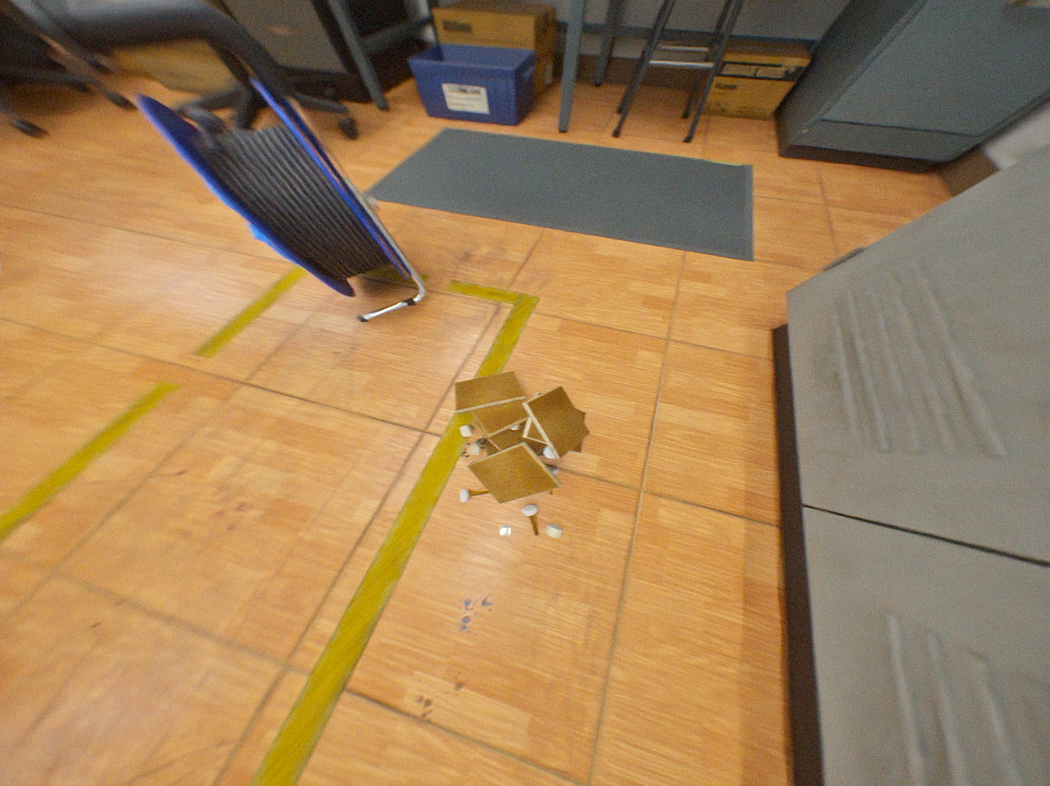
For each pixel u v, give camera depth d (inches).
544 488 13.97
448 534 14.98
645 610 13.46
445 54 39.39
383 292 23.67
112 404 18.55
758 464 16.85
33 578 13.95
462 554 14.54
